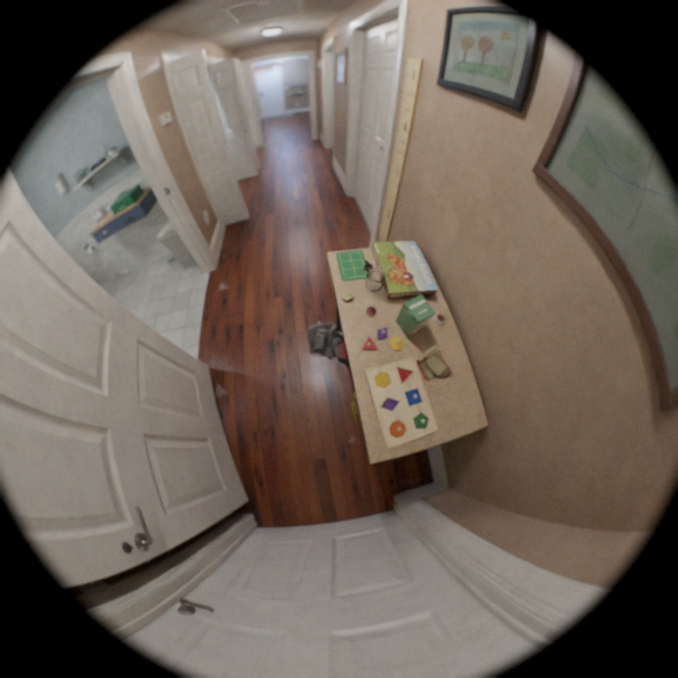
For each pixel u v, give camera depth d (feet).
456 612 0.636
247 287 5.901
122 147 2.465
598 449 0.724
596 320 0.842
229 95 4.740
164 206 3.720
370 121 4.266
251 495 3.723
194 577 1.203
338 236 6.777
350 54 2.764
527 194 1.187
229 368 4.906
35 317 0.643
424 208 2.994
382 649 0.429
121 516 0.933
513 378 1.855
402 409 2.275
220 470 3.307
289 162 9.712
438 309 2.860
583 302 0.946
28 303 0.540
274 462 4.063
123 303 5.804
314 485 3.885
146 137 2.040
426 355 2.549
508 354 1.914
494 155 1.331
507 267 1.728
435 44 0.839
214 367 4.906
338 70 4.115
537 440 1.459
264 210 7.534
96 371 1.466
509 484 1.770
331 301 5.693
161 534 1.251
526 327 1.619
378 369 2.467
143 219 4.903
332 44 3.442
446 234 2.640
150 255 6.314
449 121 1.644
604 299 0.743
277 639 0.569
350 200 7.768
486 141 1.326
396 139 2.939
